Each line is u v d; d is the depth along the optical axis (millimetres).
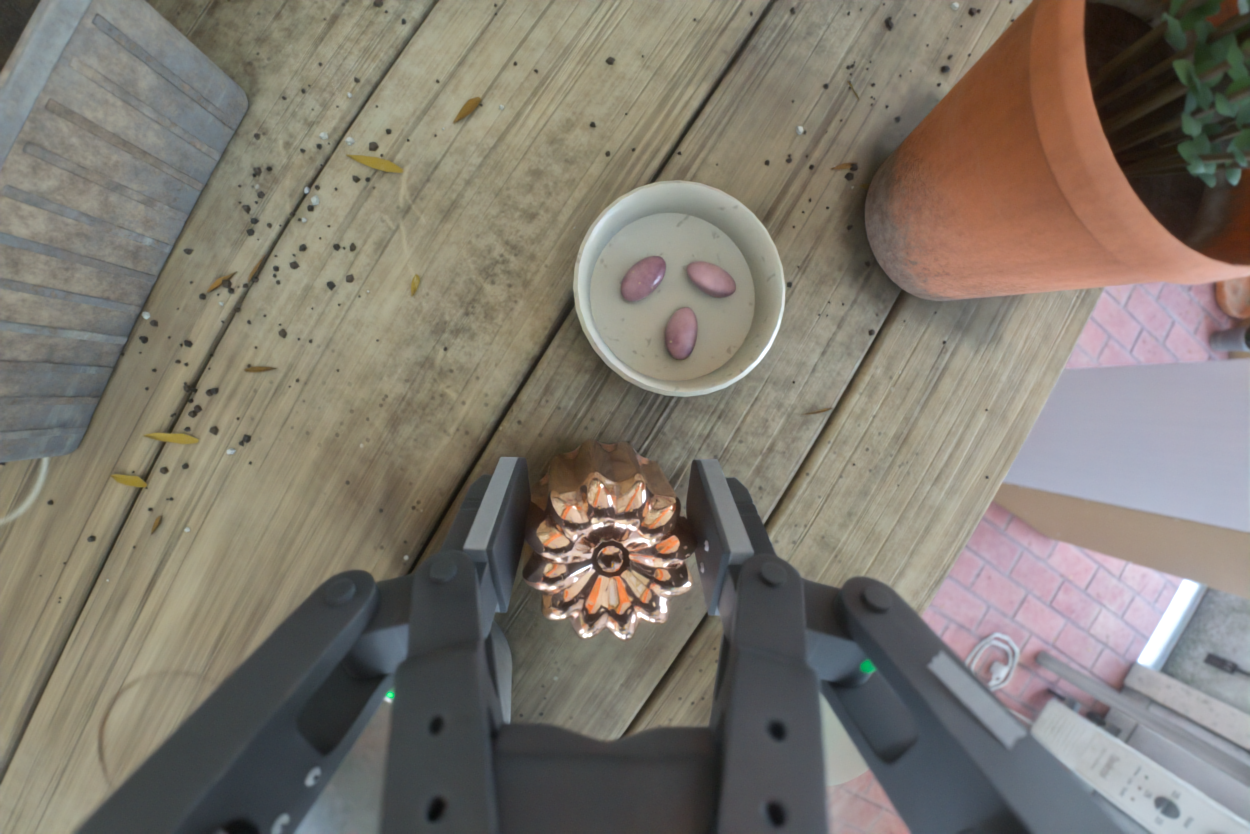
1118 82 88
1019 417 157
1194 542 652
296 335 138
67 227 102
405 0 134
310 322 138
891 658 59
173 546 138
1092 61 88
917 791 55
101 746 139
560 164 141
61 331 112
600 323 139
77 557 136
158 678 140
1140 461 699
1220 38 64
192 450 137
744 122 144
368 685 73
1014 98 81
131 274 123
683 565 102
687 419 148
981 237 102
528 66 138
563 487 103
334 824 99
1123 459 726
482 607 79
